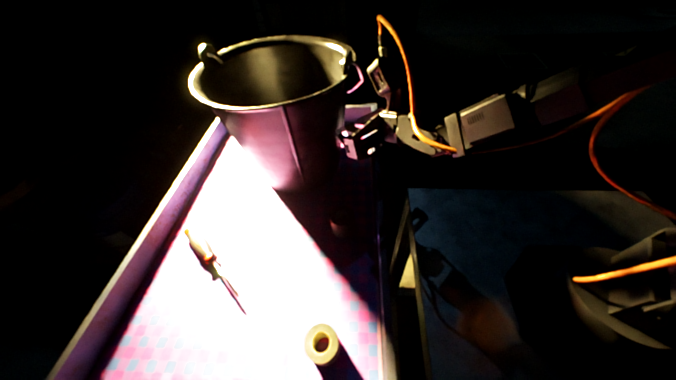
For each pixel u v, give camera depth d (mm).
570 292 321
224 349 393
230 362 381
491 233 462
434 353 347
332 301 430
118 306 429
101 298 407
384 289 387
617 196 497
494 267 420
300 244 507
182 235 540
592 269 329
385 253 426
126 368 385
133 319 432
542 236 451
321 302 430
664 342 273
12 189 1053
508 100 220
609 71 182
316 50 553
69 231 1287
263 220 552
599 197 498
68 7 3761
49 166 1825
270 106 362
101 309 401
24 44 4059
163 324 424
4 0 3564
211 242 524
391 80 326
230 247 513
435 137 304
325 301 431
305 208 566
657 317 252
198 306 439
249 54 550
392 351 333
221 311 431
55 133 2118
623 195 497
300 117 406
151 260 497
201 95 406
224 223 554
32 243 1236
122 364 389
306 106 395
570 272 328
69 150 1941
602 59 203
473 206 504
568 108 206
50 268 1346
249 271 476
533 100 219
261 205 580
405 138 342
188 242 527
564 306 328
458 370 333
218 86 507
